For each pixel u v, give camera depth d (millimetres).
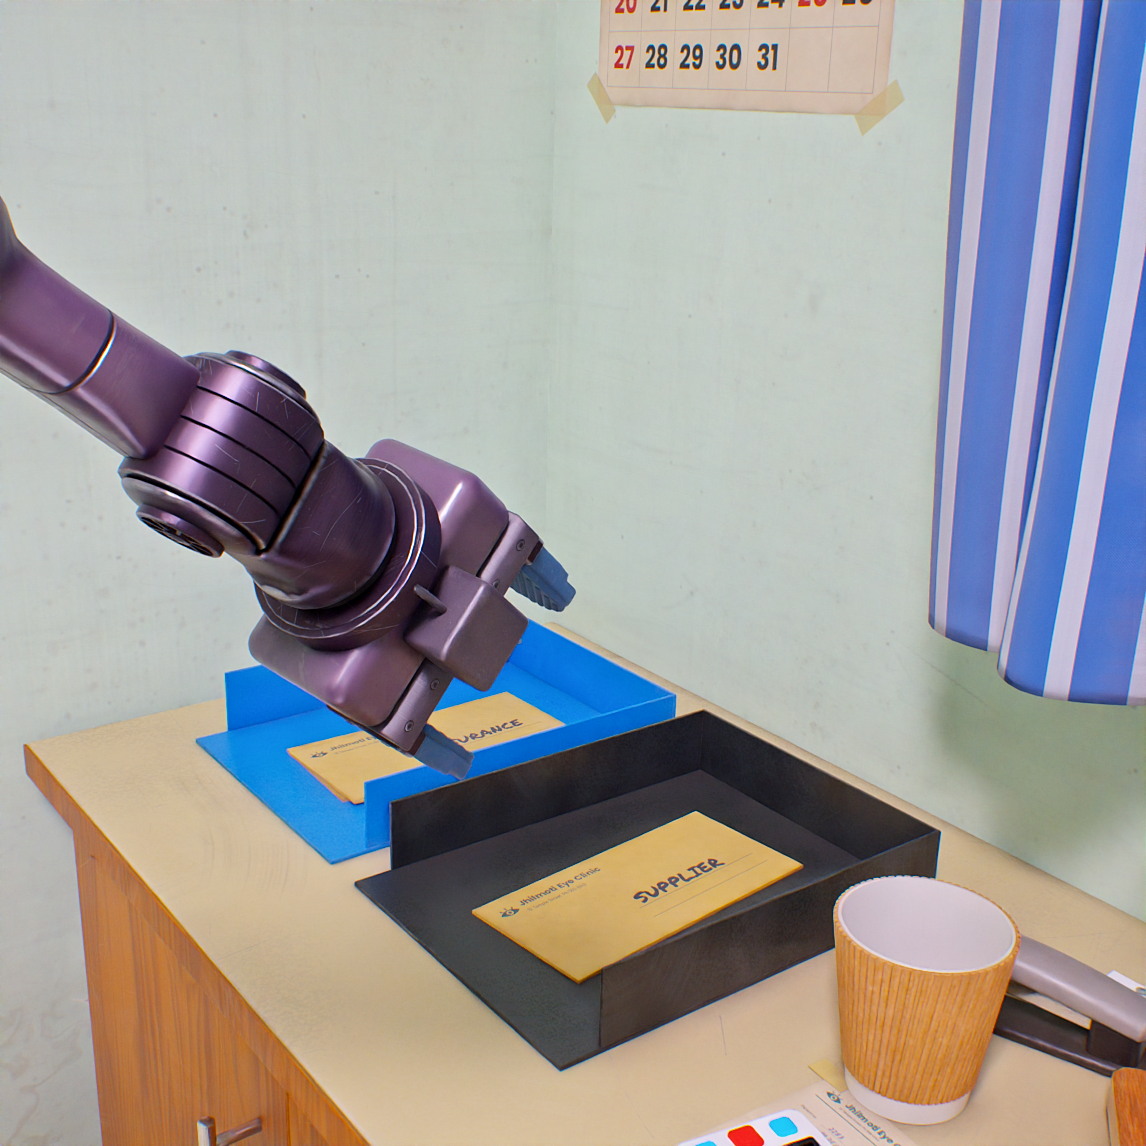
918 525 1144
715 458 1325
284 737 1275
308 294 1326
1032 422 874
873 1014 800
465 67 1358
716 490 1331
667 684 1422
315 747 1244
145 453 421
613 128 1362
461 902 1025
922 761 1183
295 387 446
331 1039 881
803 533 1249
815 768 1119
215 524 426
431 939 980
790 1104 835
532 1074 855
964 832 1151
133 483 427
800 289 1203
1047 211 840
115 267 1214
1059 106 823
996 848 1128
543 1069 860
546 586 576
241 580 1366
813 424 1217
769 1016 915
